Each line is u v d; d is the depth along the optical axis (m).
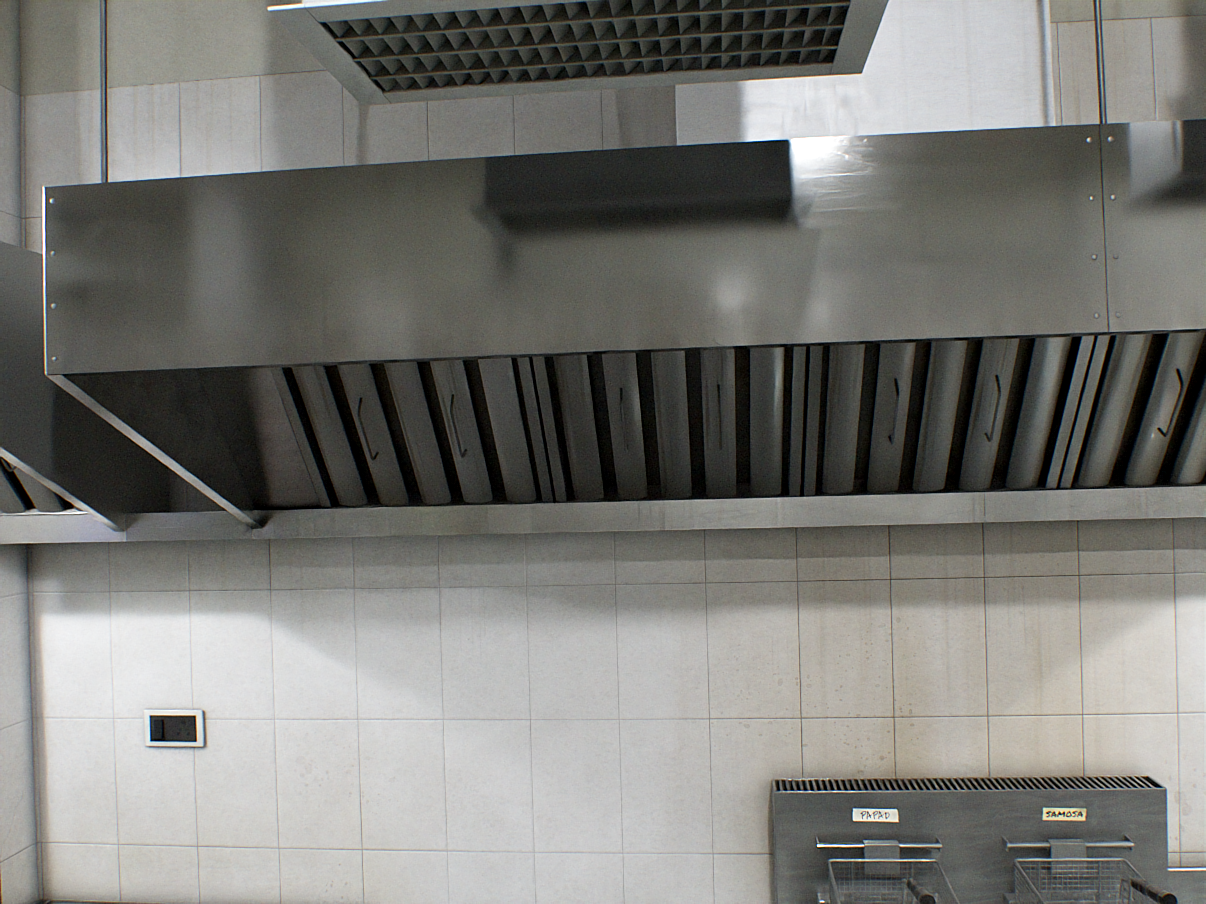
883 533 2.391
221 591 2.552
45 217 1.617
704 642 2.431
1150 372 2.003
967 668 2.369
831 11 1.058
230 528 2.337
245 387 2.114
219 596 2.552
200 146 2.568
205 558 2.557
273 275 1.577
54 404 2.115
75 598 2.591
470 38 1.101
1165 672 2.324
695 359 2.047
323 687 2.523
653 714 2.441
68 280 1.612
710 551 2.431
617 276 1.524
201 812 2.553
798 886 2.282
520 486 2.244
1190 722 2.317
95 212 1.608
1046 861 2.229
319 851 2.521
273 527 2.327
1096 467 2.117
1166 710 2.323
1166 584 2.326
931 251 1.478
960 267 1.474
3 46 2.553
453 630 2.492
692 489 2.253
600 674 2.455
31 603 2.603
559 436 2.184
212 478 2.149
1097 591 2.341
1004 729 2.359
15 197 2.593
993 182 1.470
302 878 2.525
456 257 1.549
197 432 2.091
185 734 2.546
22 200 2.616
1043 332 1.462
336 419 2.156
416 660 2.500
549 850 2.463
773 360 1.991
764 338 1.501
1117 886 2.213
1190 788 2.316
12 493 2.359
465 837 2.484
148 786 2.567
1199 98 2.327
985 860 2.242
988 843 2.242
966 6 1.885
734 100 1.927
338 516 2.312
